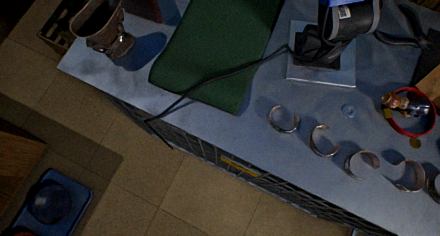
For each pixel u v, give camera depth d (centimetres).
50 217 127.4
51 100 144.0
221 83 57.9
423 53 62.8
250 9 65.5
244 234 125.8
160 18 64.6
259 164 56.9
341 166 56.6
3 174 114.8
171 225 127.0
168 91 61.4
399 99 56.1
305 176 56.2
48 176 132.9
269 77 62.0
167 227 126.8
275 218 127.4
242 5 65.8
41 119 141.3
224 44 63.2
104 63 63.4
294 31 64.1
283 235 125.4
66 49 128.1
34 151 126.3
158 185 131.9
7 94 145.1
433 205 54.4
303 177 56.1
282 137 58.4
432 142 57.7
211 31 63.7
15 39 153.8
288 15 66.3
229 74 59.4
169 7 67.2
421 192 55.1
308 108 60.0
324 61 60.0
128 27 65.9
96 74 62.7
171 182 132.3
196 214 128.2
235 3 65.9
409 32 64.7
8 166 115.4
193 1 65.7
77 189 131.2
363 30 49.7
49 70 148.5
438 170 56.2
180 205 129.3
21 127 140.3
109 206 129.5
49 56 150.8
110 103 143.2
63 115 141.7
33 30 155.2
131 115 100.9
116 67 63.1
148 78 59.5
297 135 58.4
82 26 54.6
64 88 145.7
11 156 114.6
